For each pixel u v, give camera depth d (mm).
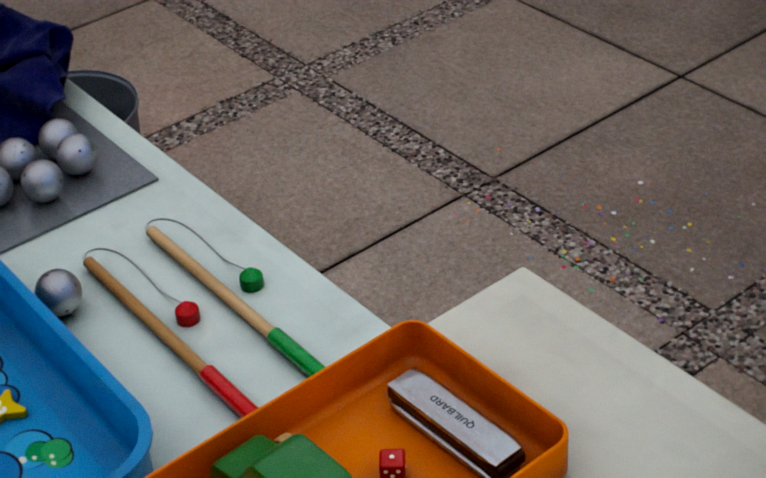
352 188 2404
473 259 2216
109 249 1304
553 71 2683
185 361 1157
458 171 2426
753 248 2189
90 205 1363
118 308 1233
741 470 810
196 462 810
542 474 788
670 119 2515
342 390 872
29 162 1390
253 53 2828
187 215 1344
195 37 2900
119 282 1244
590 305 2103
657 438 835
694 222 2256
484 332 926
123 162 1423
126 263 1287
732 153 2411
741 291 2106
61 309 1207
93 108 1524
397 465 805
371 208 2351
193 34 2912
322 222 2327
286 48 2834
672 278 2142
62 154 1383
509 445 806
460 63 2733
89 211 1358
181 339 1192
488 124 2542
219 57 2822
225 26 2934
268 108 2644
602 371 887
